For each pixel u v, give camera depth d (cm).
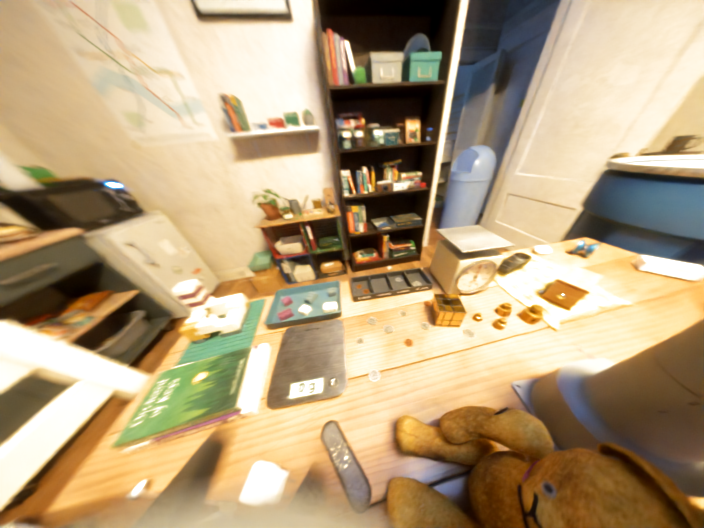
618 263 51.2
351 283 50.3
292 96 114.8
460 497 19.4
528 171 158.1
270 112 117.4
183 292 36.8
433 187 172.1
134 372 32.5
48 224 86.7
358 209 147.2
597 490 8.8
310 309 45.0
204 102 108.1
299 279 171.6
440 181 346.8
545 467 11.3
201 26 90.7
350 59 96.0
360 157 141.5
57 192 86.2
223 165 129.9
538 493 10.4
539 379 27.9
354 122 118.0
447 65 97.9
